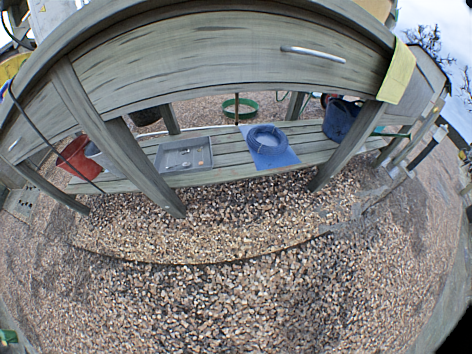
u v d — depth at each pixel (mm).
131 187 572
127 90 173
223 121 1357
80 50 102
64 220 651
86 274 406
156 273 477
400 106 192
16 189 939
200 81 183
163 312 336
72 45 84
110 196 830
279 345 169
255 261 498
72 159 467
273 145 661
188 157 674
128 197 812
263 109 1490
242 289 411
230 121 1342
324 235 507
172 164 651
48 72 95
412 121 261
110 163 501
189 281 455
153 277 463
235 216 680
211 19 115
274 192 750
